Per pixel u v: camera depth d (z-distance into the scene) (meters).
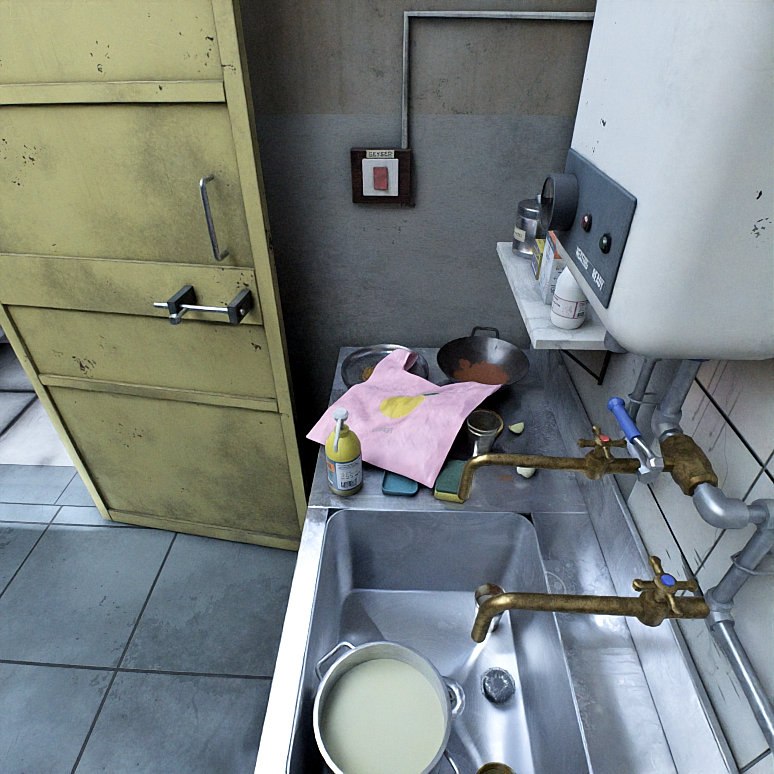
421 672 0.835
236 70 0.968
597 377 0.992
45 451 2.389
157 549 1.943
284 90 1.162
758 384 0.548
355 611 1.145
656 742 0.682
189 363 1.462
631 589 0.812
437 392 1.205
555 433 1.211
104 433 1.726
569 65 1.111
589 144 0.520
